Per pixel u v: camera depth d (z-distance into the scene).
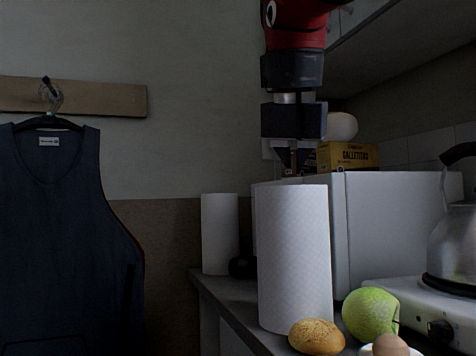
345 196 0.676
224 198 0.985
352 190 0.677
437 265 0.533
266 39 0.495
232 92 1.171
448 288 0.505
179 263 1.077
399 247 0.701
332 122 0.846
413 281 0.594
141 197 1.056
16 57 0.978
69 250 0.882
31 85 0.967
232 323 0.642
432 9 0.676
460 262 0.498
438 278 0.532
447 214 0.556
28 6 0.997
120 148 1.047
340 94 1.220
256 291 0.791
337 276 0.654
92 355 0.884
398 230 0.704
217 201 0.982
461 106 0.854
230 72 1.174
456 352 0.460
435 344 0.486
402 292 0.530
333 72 1.003
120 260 0.922
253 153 1.179
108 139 1.039
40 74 0.994
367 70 0.994
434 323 0.434
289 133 0.516
